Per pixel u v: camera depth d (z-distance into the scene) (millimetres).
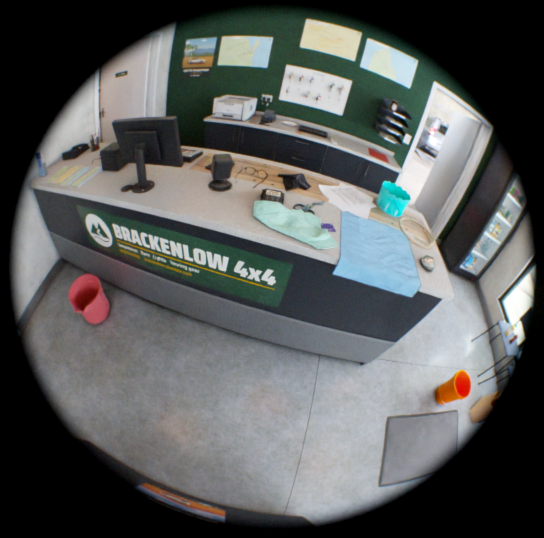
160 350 1399
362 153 2056
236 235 891
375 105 1966
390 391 1439
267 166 1273
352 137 2309
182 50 1767
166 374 1300
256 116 2350
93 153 1224
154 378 1260
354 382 1474
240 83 2101
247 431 1160
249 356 1507
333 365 1549
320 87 1974
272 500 841
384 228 1066
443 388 1341
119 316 1477
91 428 866
